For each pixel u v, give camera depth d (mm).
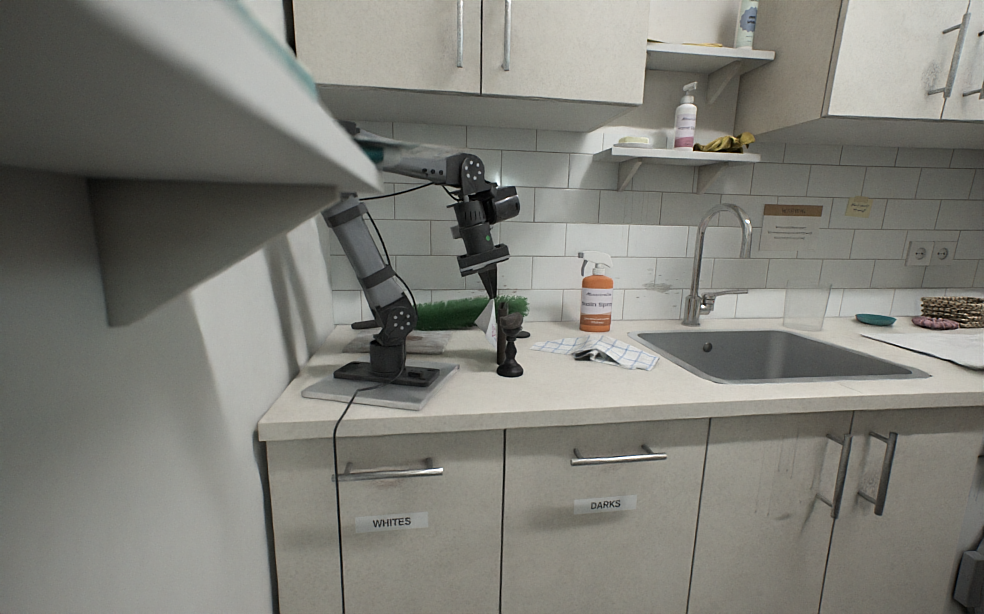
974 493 987
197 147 180
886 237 1508
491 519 782
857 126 1152
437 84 905
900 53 1043
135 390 408
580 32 927
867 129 1187
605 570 841
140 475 415
